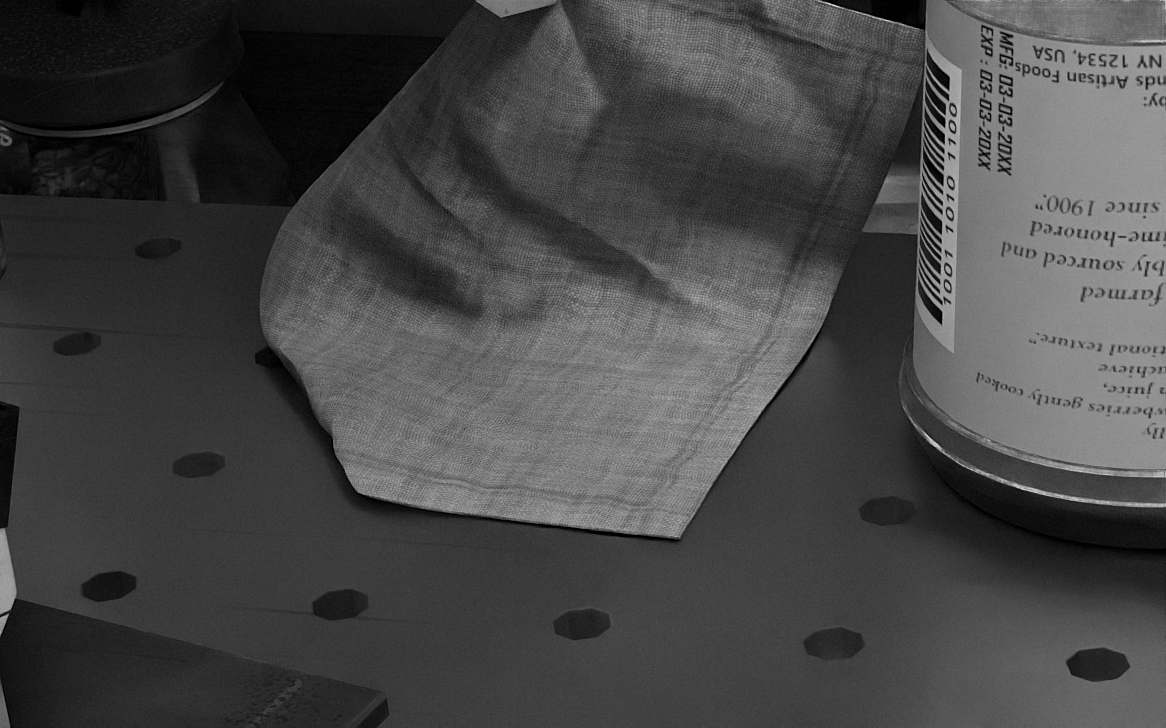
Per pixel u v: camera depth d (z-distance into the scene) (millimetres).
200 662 674
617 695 697
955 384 736
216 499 782
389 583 743
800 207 809
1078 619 706
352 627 729
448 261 824
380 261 830
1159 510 714
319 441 801
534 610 728
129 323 864
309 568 752
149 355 848
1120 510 716
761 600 723
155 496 786
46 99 1124
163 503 783
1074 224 697
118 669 674
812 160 797
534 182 802
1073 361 710
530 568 743
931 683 690
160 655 677
